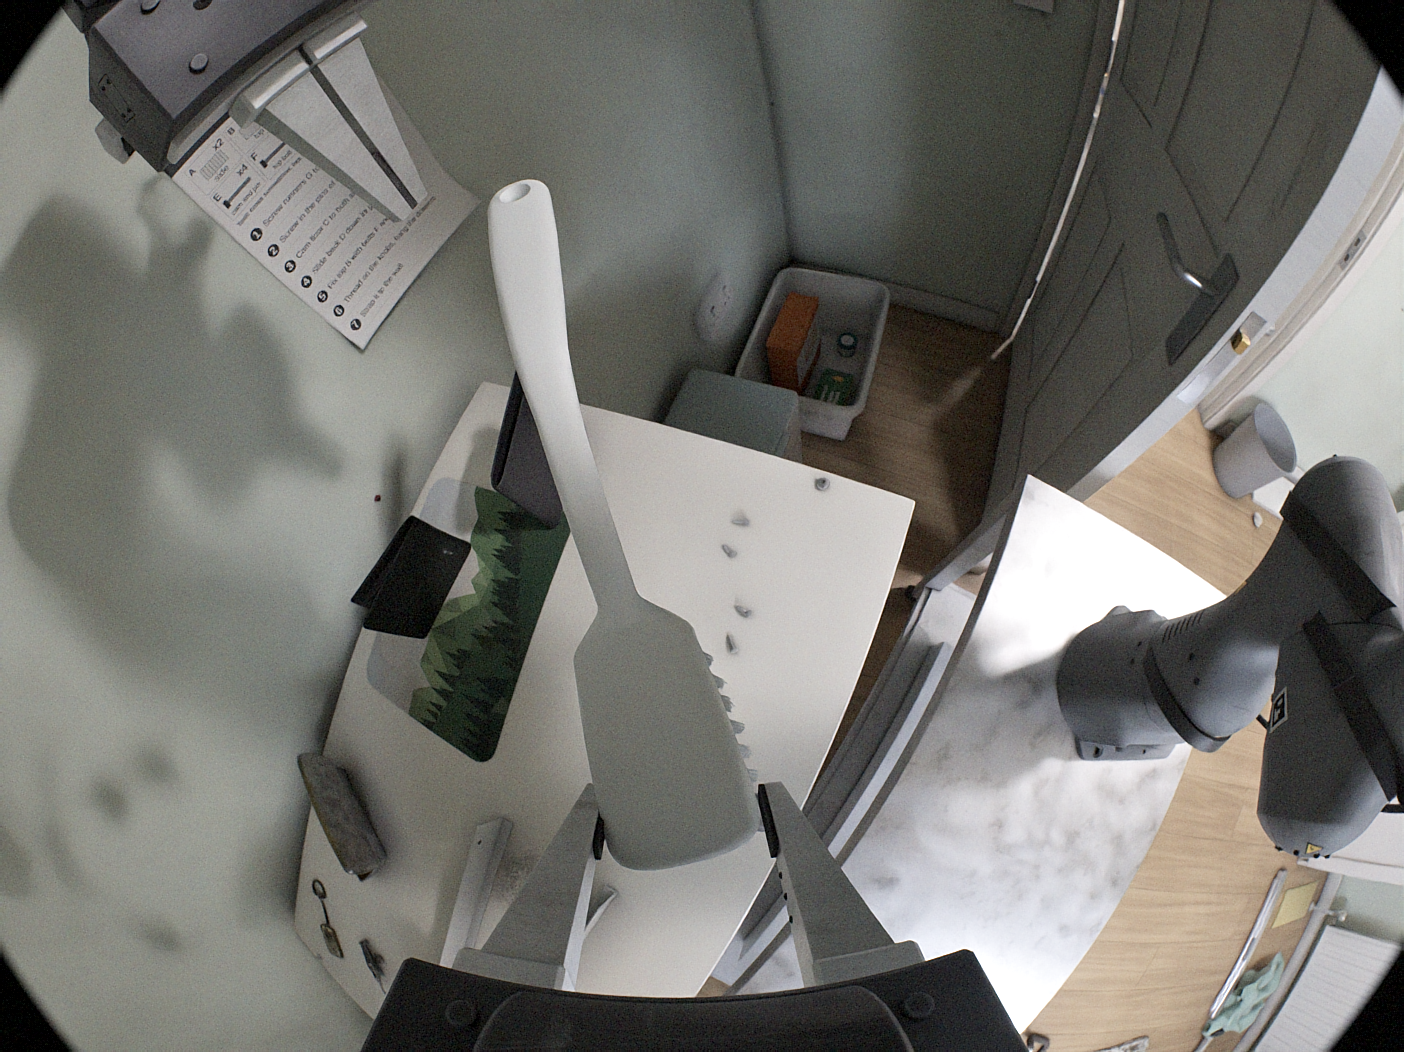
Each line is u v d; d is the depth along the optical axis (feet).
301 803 1.297
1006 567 1.518
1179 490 3.351
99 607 0.523
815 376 4.730
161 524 0.718
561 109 1.478
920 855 1.260
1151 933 1.907
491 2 0.882
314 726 1.367
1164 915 1.934
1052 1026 1.843
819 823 2.783
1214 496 3.180
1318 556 0.334
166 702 0.744
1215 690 0.603
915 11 1.737
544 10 1.076
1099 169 1.861
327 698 1.423
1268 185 0.372
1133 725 0.943
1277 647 0.476
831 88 2.711
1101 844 1.056
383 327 1.279
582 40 1.326
